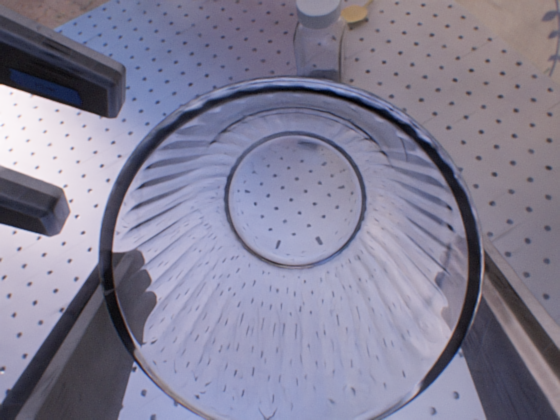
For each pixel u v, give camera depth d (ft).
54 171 1.737
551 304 1.270
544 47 1.554
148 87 1.862
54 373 0.242
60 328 0.275
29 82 0.404
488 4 1.680
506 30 1.669
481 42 1.719
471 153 1.516
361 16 1.845
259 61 1.838
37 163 1.767
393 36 1.795
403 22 1.820
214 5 2.028
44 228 0.352
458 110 1.598
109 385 0.303
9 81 0.412
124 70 0.401
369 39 1.806
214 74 1.842
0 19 0.357
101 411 0.289
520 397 0.246
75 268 1.537
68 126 1.830
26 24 0.366
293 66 1.800
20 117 1.891
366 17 1.862
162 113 1.789
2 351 1.442
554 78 1.586
